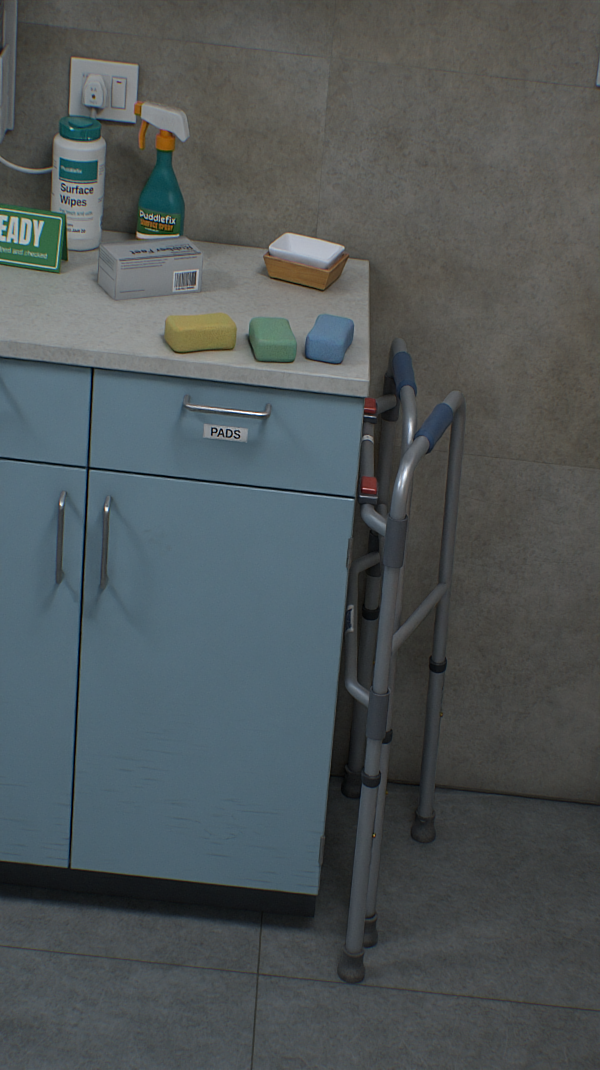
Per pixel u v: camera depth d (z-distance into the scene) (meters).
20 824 3.756
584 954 3.876
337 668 3.635
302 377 3.447
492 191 3.862
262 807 3.732
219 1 3.756
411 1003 3.711
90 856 3.775
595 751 4.251
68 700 3.669
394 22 3.761
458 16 3.755
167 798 3.730
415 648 4.182
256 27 3.771
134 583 3.590
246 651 3.628
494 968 3.816
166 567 3.578
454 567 4.120
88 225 3.781
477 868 4.067
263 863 3.771
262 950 3.793
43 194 3.885
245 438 3.494
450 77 3.793
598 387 3.986
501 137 3.828
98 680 3.654
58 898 3.859
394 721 4.239
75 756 3.709
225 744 3.691
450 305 3.938
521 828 4.195
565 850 4.146
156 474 3.521
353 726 4.184
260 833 3.750
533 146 3.832
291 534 3.551
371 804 3.627
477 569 4.121
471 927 3.910
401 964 3.799
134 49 3.789
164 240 3.695
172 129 3.728
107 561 3.577
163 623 3.614
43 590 3.598
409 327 3.955
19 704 3.674
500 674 4.197
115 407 3.482
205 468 3.515
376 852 3.791
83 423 3.493
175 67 3.799
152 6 3.762
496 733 4.242
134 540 3.562
